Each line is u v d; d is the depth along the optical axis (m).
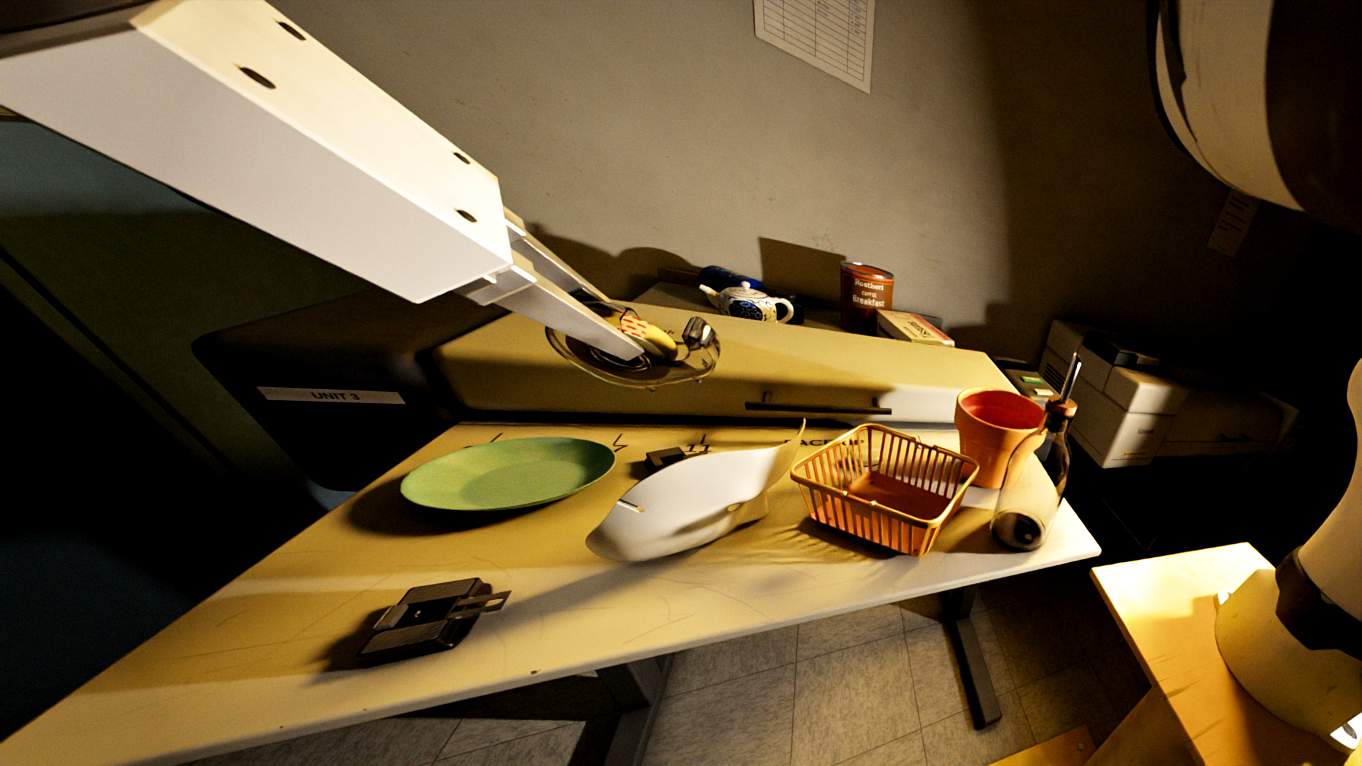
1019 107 1.015
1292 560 0.370
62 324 0.402
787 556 0.372
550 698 0.855
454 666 0.238
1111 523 2.097
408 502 0.311
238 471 0.519
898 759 0.948
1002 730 1.072
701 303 0.836
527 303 0.216
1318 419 3.036
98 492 0.466
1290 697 0.356
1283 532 2.623
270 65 0.146
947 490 0.497
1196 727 0.331
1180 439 1.287
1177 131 0.159
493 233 0.192
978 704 1.072
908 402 0.616
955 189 1.057
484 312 0.441
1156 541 1.365
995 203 1.124
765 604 0.327
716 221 0.877
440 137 0.212
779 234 0.941
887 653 1.156
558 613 0.278
